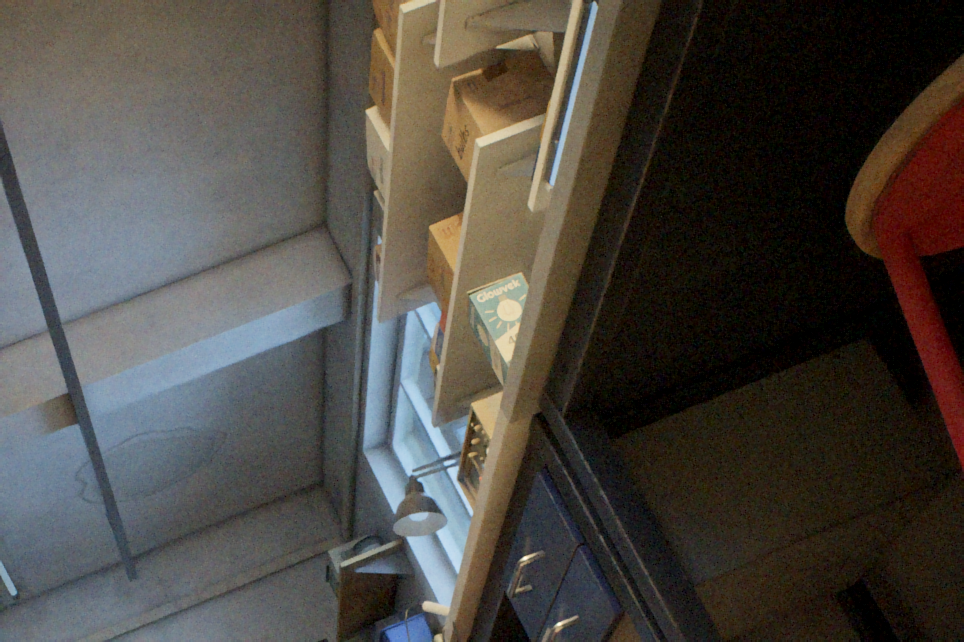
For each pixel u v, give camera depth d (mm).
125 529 6696
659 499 1798
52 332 4531
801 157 1370
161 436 6048
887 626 2529
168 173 4555
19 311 4882
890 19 1218
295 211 5010
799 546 1801
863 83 1294
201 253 5007
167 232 4824
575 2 2287
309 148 4730
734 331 1678
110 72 4064
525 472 1900
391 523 6037
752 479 1804
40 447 5731
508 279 1748
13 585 6552
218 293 5075
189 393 5826
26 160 4244
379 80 3312
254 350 5220
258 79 4336
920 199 1060
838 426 1824
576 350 1578
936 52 1297
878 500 1793
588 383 1640
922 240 1129
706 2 1092
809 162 1385
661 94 1196
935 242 1143
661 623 1648
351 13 4014
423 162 3422
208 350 5093
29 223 4023
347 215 4842
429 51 3071
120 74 4087
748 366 1795
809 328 1764
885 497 1794
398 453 5941
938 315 1092
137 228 4740
